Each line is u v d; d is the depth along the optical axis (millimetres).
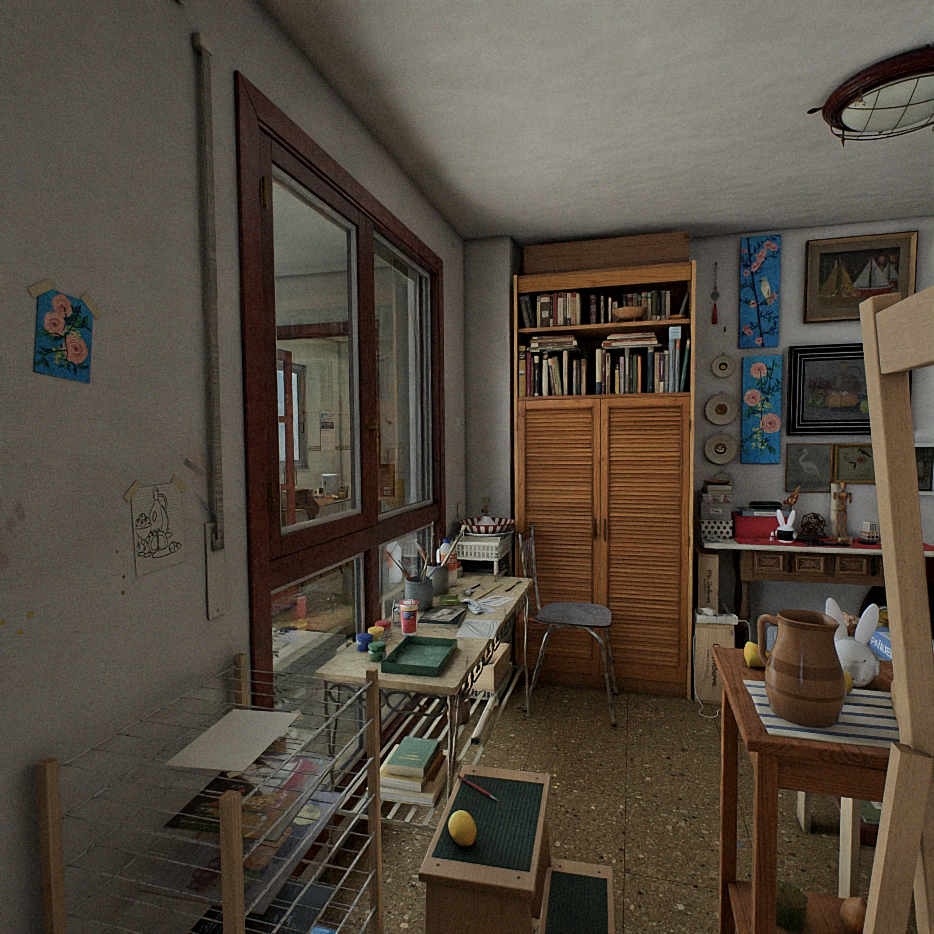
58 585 988
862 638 1170
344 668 1749
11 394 911
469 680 2602
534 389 3188
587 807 2159
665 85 1874
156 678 1193
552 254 3203
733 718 1346
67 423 1002
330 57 1722
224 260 1383
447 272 3035
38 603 955
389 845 1966
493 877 1210
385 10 1535
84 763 1037
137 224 1140
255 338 1477
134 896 1143
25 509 933
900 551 678
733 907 1297
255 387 1478
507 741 2634
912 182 2610
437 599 2491
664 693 3073
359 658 1828
